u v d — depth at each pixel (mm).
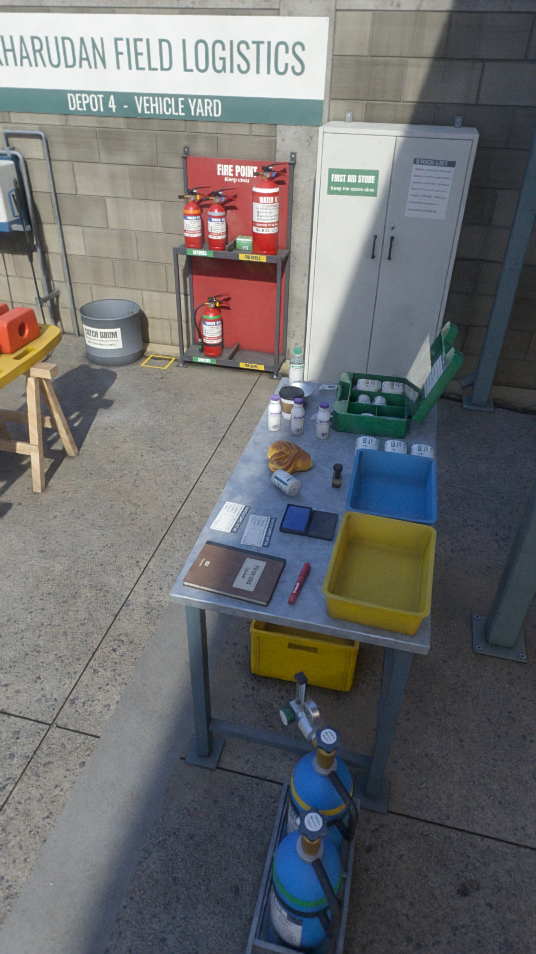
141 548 2639
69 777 1799
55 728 1928
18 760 1839
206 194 3765
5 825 1684
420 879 1596
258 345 4254
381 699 1848
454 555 2646
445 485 3081
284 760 1857
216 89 3463
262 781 1802
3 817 1701
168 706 2002
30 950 1451
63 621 2291
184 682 2080
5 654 2160
